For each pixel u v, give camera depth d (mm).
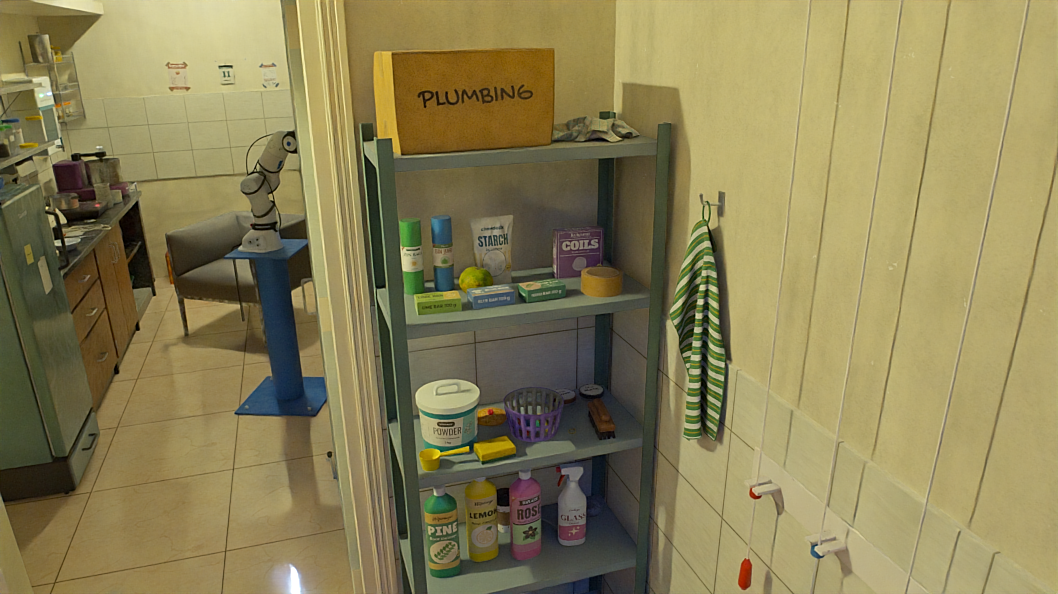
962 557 970
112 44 5446
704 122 1480
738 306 1444
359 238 1777
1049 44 783
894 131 1012
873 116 1046
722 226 1464
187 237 4711
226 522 2944
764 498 1417
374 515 2057
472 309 1643
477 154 1466
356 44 1642
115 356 4239
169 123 5741
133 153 5731
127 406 3915
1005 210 862
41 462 3054
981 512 945
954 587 989
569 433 1861
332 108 1664
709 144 1472
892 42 994
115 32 5426
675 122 1591
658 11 1600
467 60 1429
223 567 2686
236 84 5807
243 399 3978
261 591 2564
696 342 1519
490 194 1857
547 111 1520
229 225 5020
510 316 1609
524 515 1914
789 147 1235
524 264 1950
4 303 2808
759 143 1314
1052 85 786
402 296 1513
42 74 5239
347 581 2611
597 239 1823
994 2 839
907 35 968
